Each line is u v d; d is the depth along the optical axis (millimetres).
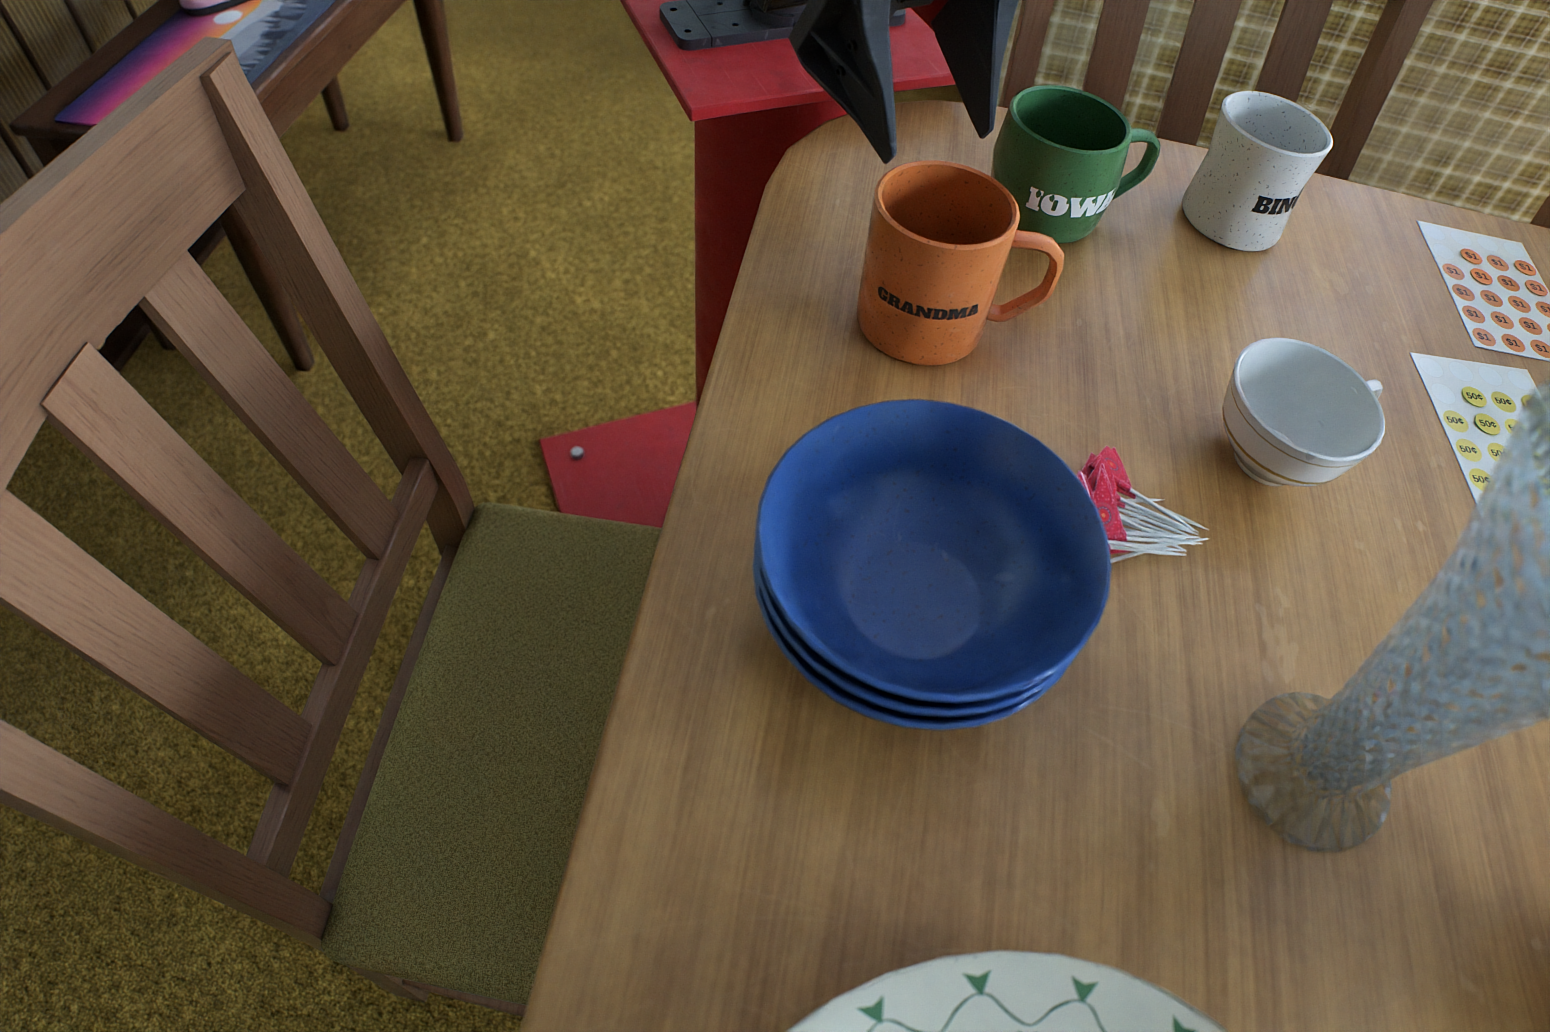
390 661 1250
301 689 1217
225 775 1141
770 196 663
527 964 630
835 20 470
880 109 479
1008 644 412
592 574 815
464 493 824
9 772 384
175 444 512
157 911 1037
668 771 422
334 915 640
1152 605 484
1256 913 393
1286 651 472
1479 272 674
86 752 1141
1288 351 530
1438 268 675
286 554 602
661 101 2053
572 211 1810
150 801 1113
